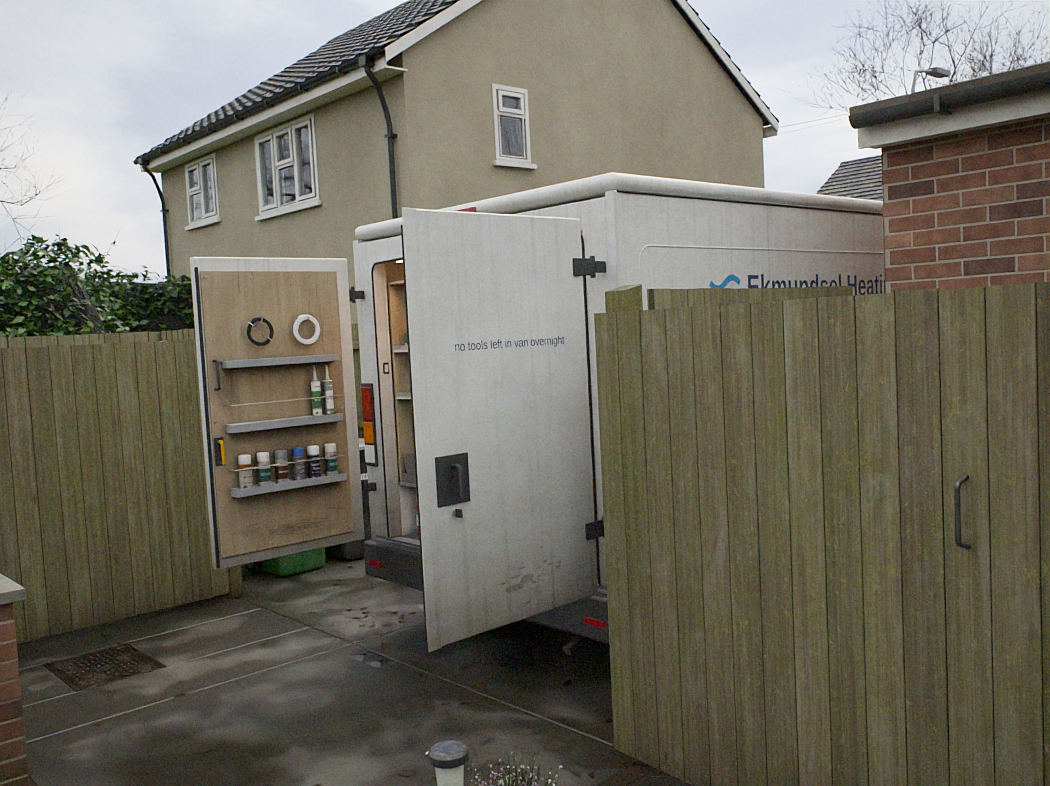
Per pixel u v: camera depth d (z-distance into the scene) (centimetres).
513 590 360.5
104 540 563.9
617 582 351.8
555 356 374.4
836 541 274.1
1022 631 233.3
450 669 472.7
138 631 563.9
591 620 403.6
